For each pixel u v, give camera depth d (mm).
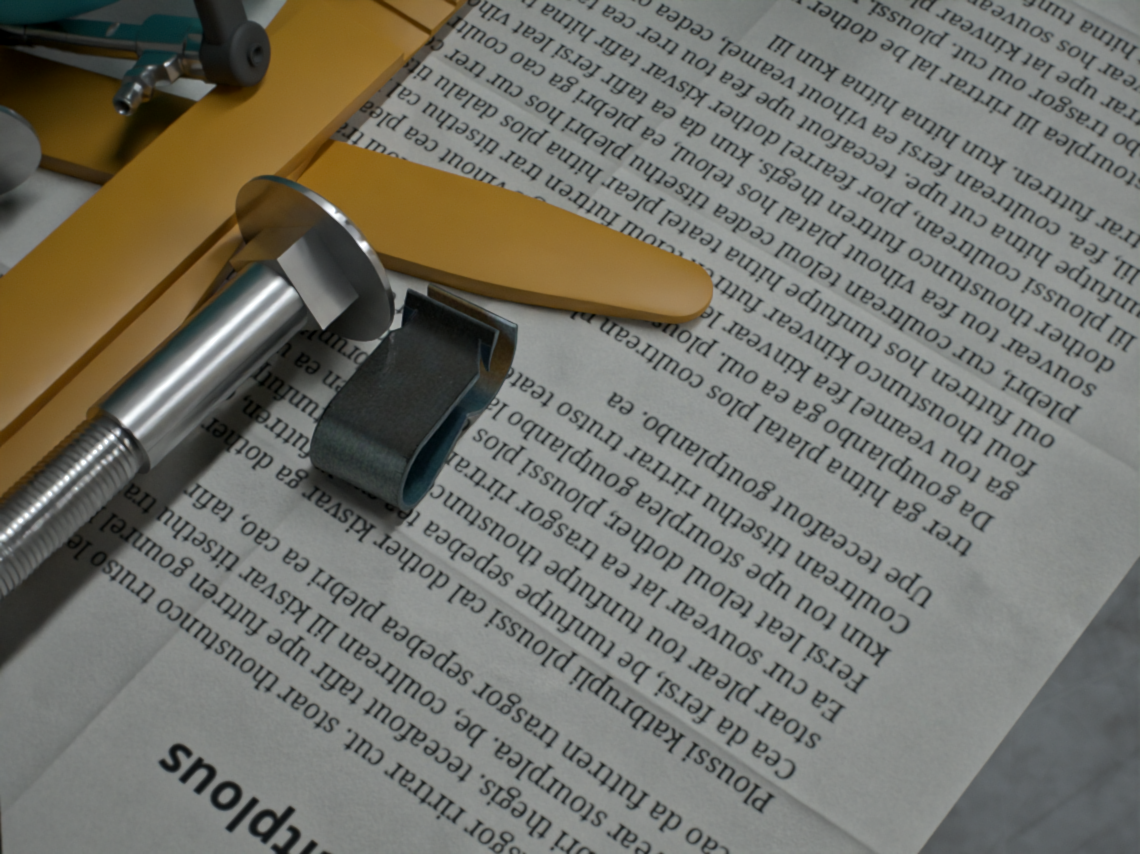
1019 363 317
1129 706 292
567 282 321
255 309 302
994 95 340
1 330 304
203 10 320
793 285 324
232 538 306
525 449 312
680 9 349
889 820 285
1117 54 343
